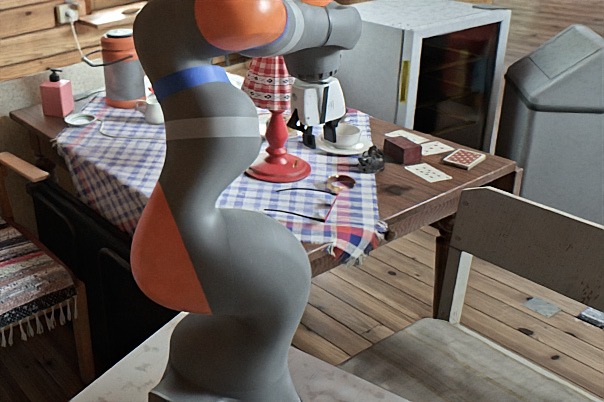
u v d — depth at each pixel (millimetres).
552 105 2176
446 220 1743
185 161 956
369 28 2606
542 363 1851
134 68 2167
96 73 2551
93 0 2978
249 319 934
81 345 1859
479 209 1401
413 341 1444
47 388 1929
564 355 1871
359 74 2716
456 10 2633
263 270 888
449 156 1674
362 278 2274
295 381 1147
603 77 2097
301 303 925
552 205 2307
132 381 1181
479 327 2004
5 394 1923
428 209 1629
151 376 1188
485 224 1396
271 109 1562
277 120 1644
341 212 1491
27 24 2804
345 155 1752
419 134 1833
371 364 1399
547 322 1998
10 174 2437
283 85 1548
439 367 1369
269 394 973
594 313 2010
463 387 1322
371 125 1917
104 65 2117
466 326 2013
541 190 2299
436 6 2718
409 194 1538
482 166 1632
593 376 1793
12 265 1794
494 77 2663
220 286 892
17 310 1685
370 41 2618
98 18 2847
